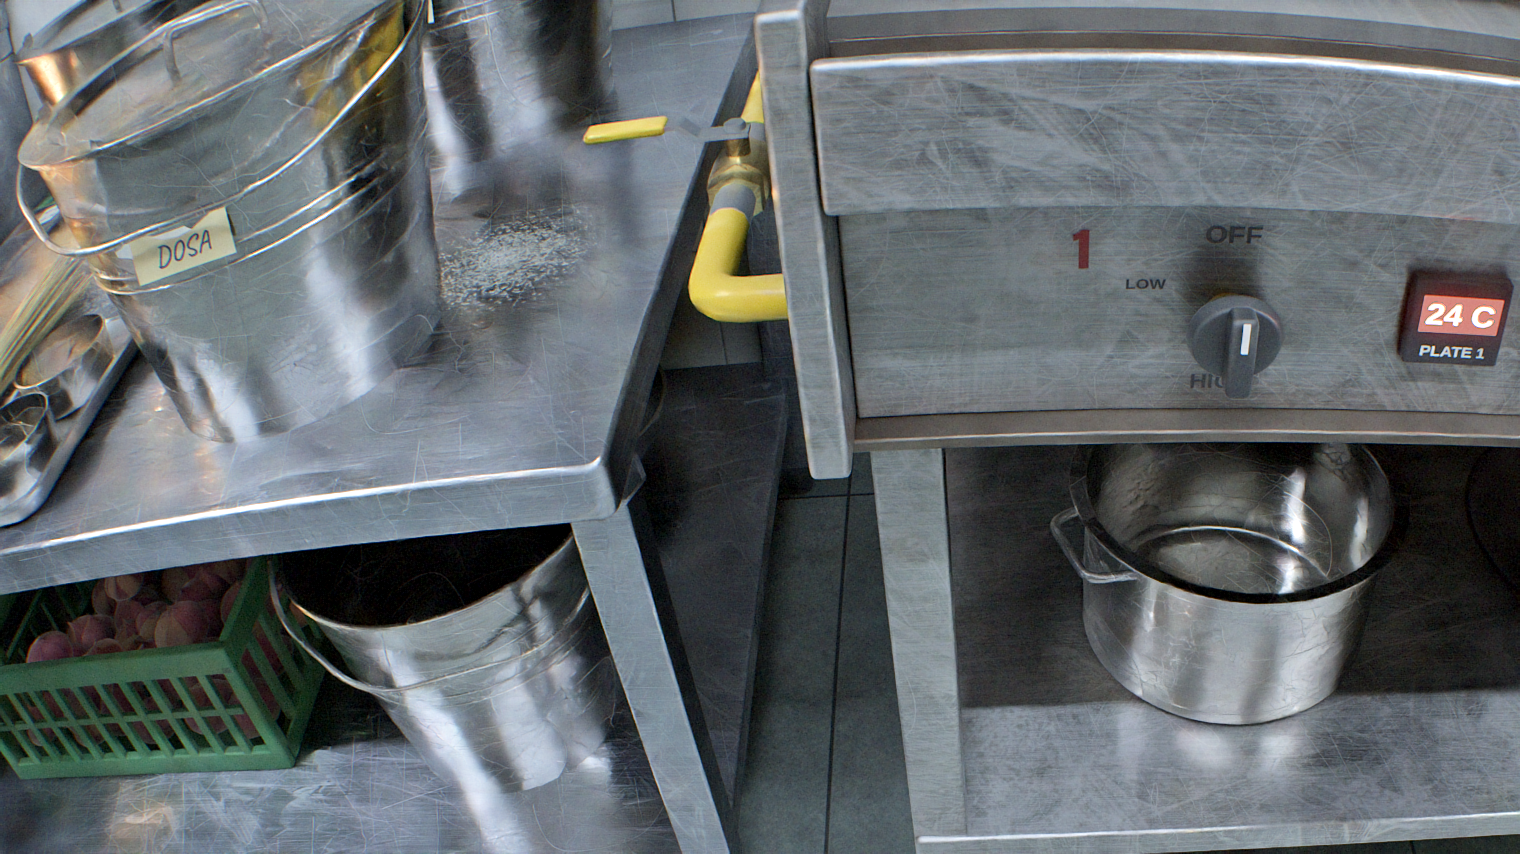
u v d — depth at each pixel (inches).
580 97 38.05
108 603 47.68
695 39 42.87
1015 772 41.91
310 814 42.84
